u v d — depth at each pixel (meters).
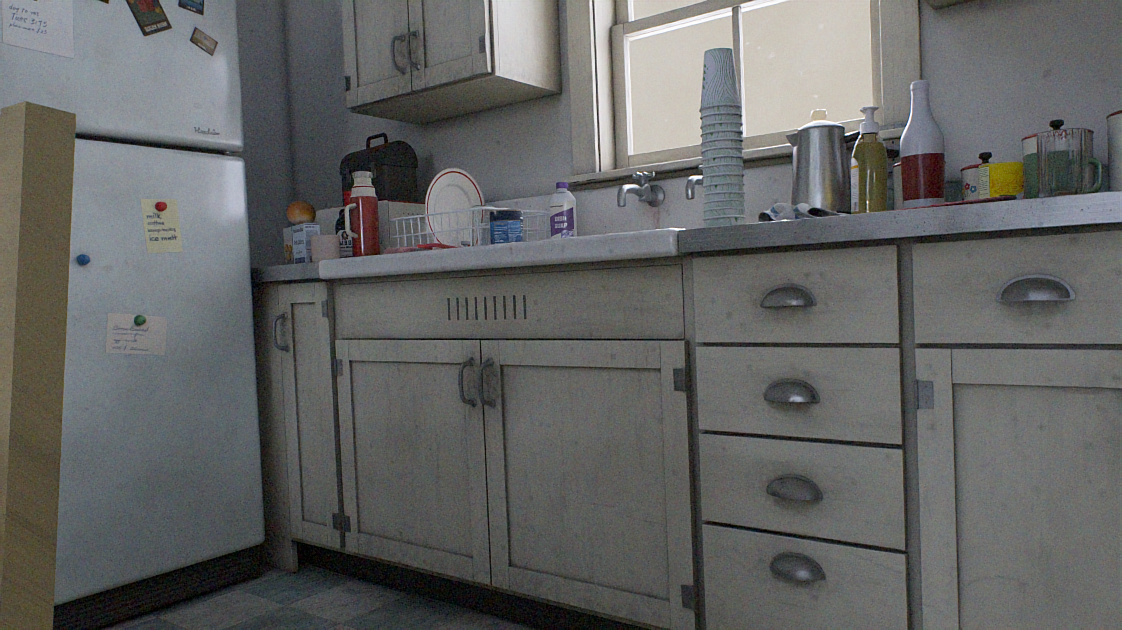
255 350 2.517
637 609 1.695
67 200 0.592
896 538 1.375
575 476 1.784
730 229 1.495
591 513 1.764
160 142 2.184
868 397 1.391
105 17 2.062
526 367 1.852
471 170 2.729
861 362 1.395
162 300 2.167
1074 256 1.202
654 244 1.581
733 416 1.543
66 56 1.988
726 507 1.561
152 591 2.175
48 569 0.577
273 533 2.509
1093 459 1.208
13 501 0.559
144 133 2.137
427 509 2.072
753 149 2.072
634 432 1.687
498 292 1.906
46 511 0.577
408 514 2.116
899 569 1.375
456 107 2.618
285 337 2.385
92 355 2.027
